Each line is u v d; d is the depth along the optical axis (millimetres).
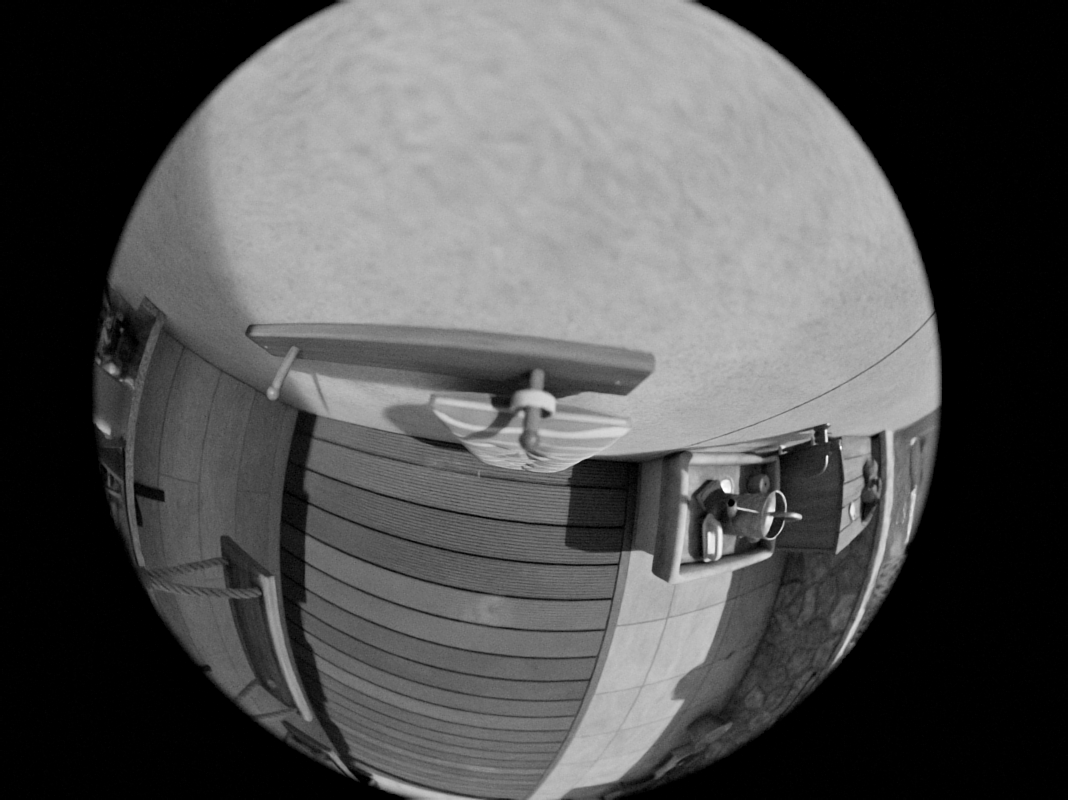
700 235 95
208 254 97
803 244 66
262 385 629
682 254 110
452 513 903
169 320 194
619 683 584
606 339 201
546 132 67
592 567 827
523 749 369
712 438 492
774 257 85
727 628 626
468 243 128
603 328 188
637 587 784
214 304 173
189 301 154
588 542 864
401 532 868
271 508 782
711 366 209
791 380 193
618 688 570
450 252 135
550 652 686
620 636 699
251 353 336
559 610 764
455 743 376
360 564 804
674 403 313
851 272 53
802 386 197
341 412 778
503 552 854
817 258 66
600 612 753
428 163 82
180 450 323
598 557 841
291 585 708
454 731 436
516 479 974
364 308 194
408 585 788
